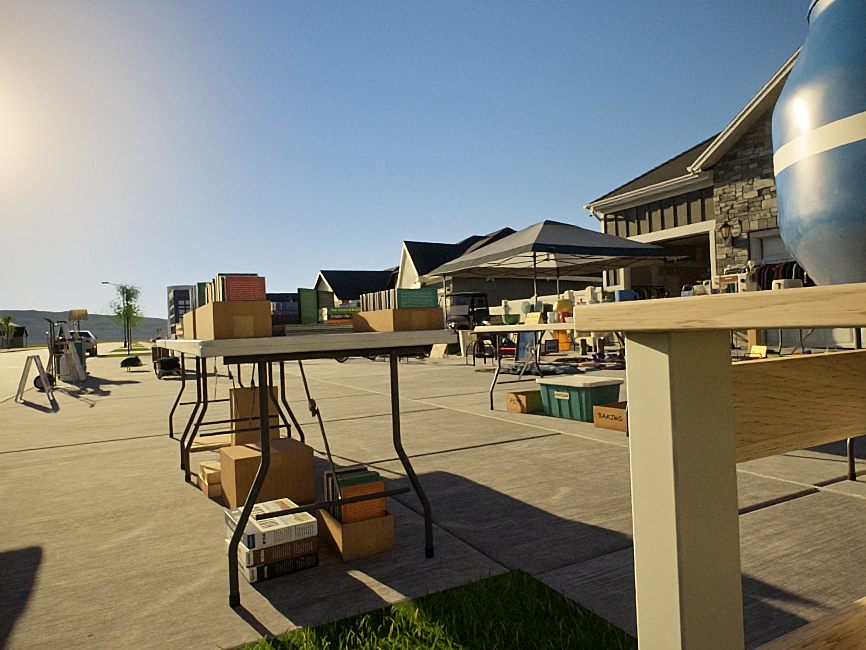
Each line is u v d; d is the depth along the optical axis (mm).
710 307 348
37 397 8027
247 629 1451
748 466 2809
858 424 572
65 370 11108
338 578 1729
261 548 1731
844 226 342
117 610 1582
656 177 15230
